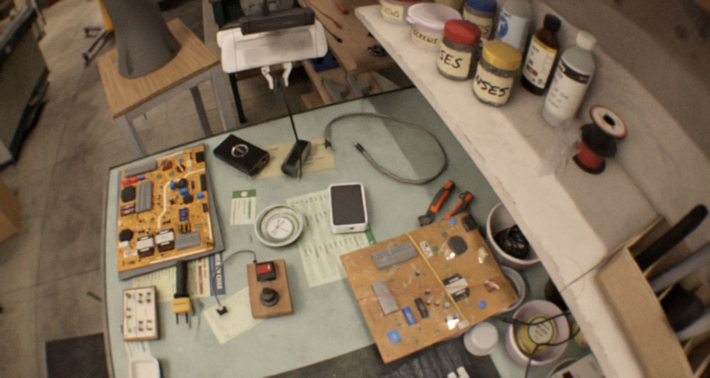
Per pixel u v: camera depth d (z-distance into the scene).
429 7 0.695
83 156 1.963
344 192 0.774
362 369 0.578
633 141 0.480
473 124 0.564
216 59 1.082
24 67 2.068
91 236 1.600
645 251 0.333
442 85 0.626
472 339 0.575
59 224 1.630
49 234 1.582
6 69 1.768
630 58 0.437
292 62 1.990
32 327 1.220
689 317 0.217
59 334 1.234
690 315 0.217
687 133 0.366
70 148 2.012
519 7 0.609
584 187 0.487
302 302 0.657
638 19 0.393
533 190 0.483
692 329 0.252
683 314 0.224
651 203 0.464
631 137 0.482
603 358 0.330
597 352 0.341
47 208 1.694
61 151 1.996
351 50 1.049
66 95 2.419
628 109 0.473
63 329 1.255
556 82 0.522
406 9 0.732
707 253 0.240
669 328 0.267
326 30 1.127
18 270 1.407
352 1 1.276
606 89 0.509
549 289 0.620
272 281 0.648
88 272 1.468
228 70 0.644
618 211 0.458
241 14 1.665
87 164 1.919
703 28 0.279
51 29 3.514
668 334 0.264
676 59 0.350
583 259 0.412
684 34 0.319
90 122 2.173
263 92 2.301
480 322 0.613
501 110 0.589
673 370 0.248
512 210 0.476
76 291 1.394
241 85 2.354
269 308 0.615
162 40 1.042
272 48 0.659
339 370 0.577
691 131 0.357
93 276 1.458
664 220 0.362
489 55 0.534
